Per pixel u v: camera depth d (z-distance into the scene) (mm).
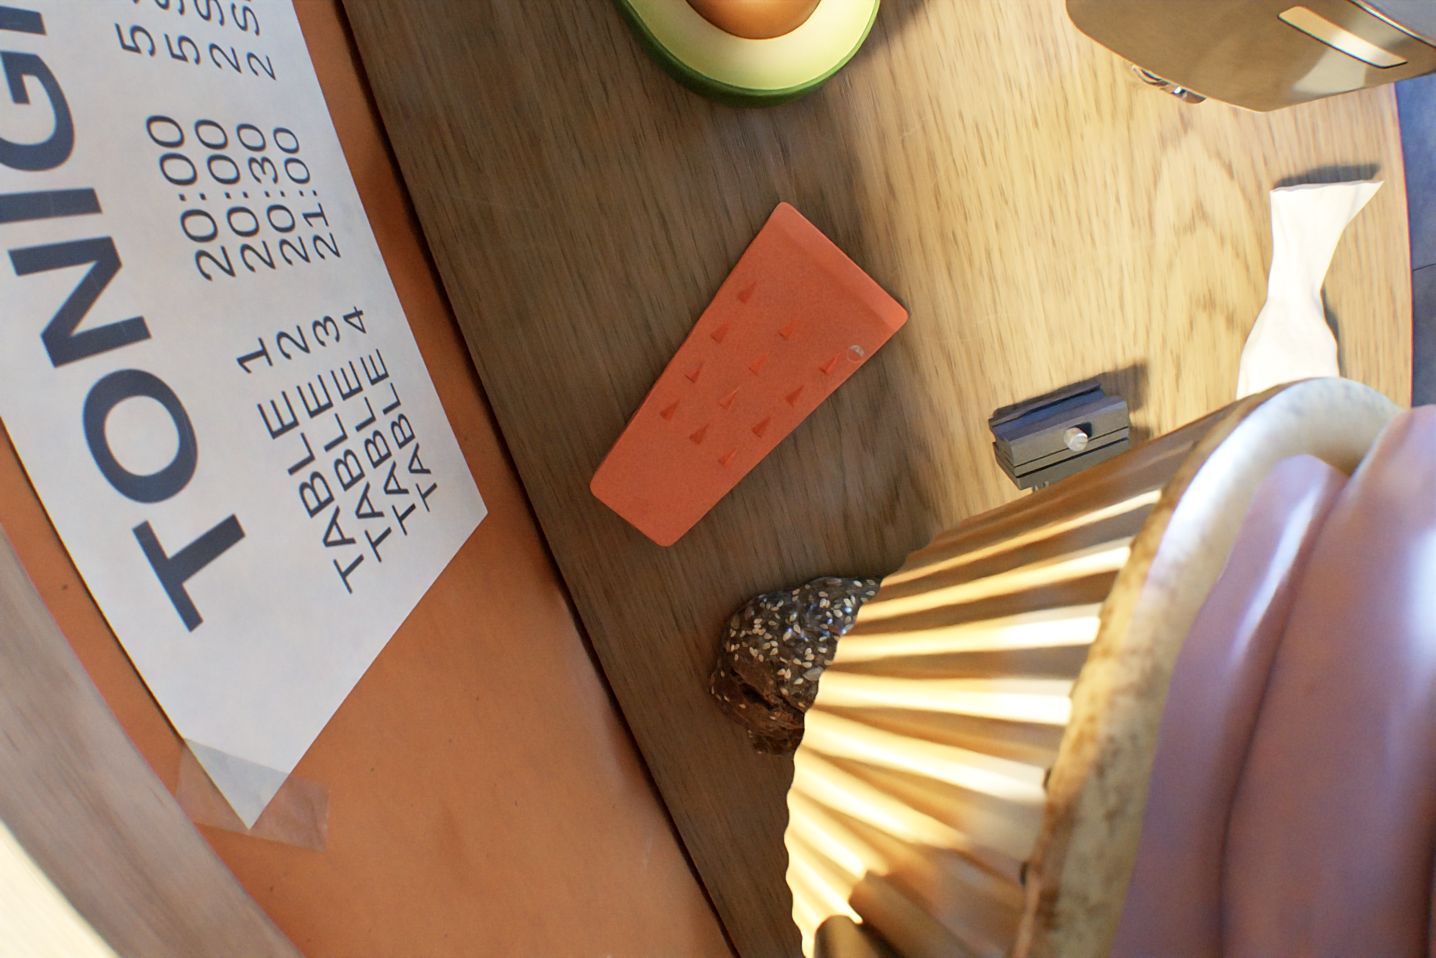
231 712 140
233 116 185
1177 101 255
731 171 276
